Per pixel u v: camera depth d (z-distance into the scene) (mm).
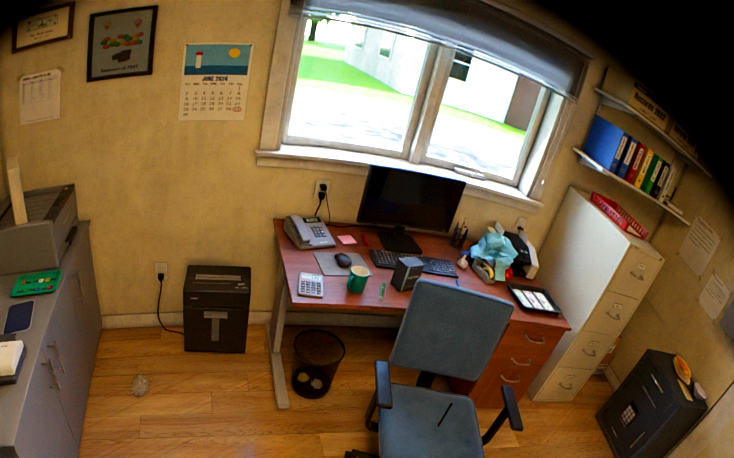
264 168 1949
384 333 2896
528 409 2703
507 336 2107
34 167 1656
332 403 2487
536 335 2119
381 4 1198
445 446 1823
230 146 1822
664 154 1705
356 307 1843
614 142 1531
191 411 2330
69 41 1155
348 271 1967
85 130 1581
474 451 1826
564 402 2812
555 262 2348
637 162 1571
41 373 1487
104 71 1348
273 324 2523
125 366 2448
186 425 2276
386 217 2056
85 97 1436
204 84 1525
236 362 2568
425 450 1799
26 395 1310
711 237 1725
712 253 1760
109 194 1906
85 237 1958
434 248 2255
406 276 1867
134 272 2328
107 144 1677
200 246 2273
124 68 1364
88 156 1701
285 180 2020
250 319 2734
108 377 2388
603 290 1980
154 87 1488
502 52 1357
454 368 1898
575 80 1403
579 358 2438
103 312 2509
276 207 2145
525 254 2182
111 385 2359
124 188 1899
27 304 1551
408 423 1864
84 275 2023
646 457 2412
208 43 1348
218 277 2281
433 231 2350
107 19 1117
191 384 2433
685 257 2036
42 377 1499
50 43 1127
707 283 1882
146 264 2302
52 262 1671
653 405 2206
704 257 1849
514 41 1287
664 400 2102
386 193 1939
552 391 2691
